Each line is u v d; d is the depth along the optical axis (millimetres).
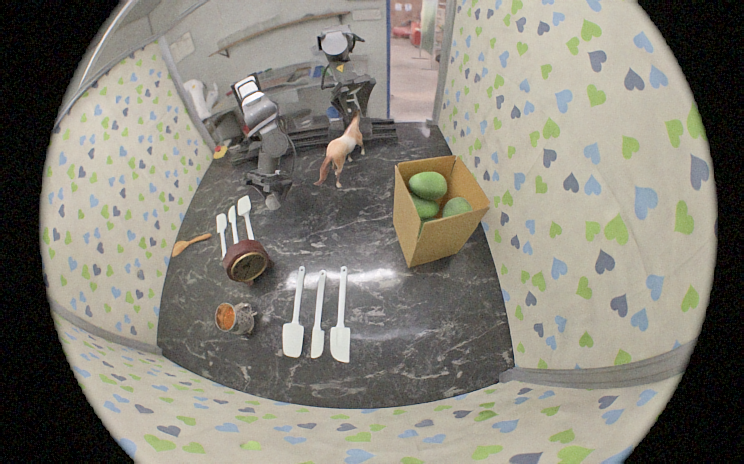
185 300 479
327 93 1938
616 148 133
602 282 176
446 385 383
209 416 158
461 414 256
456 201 426
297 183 735
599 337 155
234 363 396
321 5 1066
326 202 682
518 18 215
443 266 555
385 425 263
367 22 1275
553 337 274
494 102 440
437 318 480
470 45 452
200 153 777
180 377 261
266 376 390
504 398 262
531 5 156
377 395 379
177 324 426
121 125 231
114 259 253
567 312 250
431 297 510
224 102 1404
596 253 196
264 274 548
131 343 224
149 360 233
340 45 326
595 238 199
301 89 1335
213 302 489
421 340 452
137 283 353
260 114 362
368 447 181
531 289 374
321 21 1217
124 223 318
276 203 514
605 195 173
